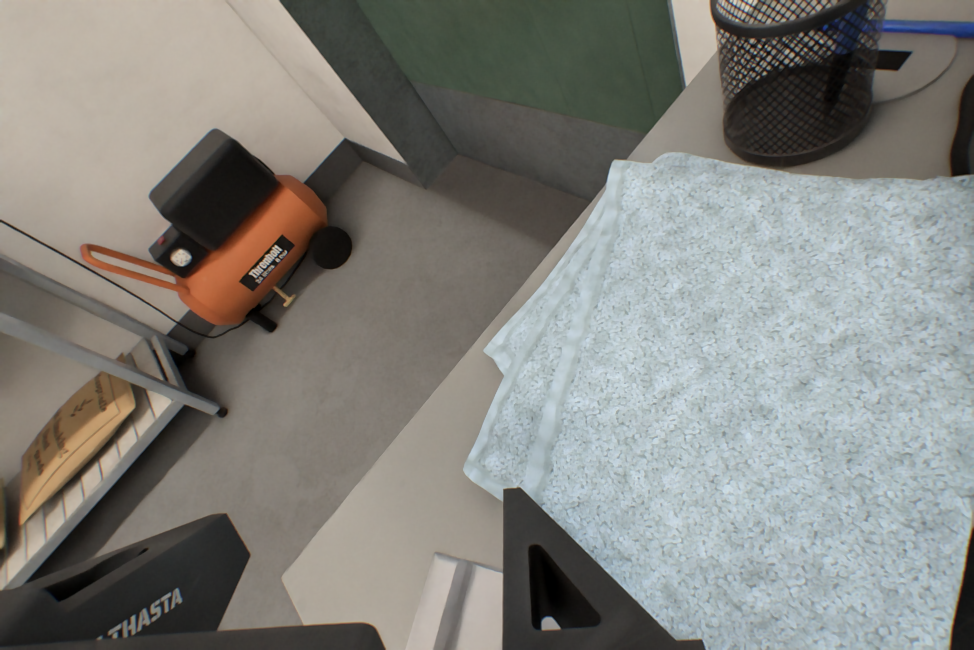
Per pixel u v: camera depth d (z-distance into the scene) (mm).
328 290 1726
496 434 298
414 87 1526
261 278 1611
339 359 1532
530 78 1073
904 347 208
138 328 1751
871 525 190
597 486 250
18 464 1736
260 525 1358
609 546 237
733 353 244
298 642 64
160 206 1391
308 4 1266
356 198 1926
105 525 1670
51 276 1560
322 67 1424
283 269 1666
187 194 1395
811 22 239
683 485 226
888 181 240
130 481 1725
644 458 240
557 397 276
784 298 245
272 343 1728
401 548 311
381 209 1813
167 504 1577
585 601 89
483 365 350
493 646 174
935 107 290
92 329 1694
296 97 1778
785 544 198
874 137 298
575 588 91
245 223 1568
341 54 1369
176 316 1849
